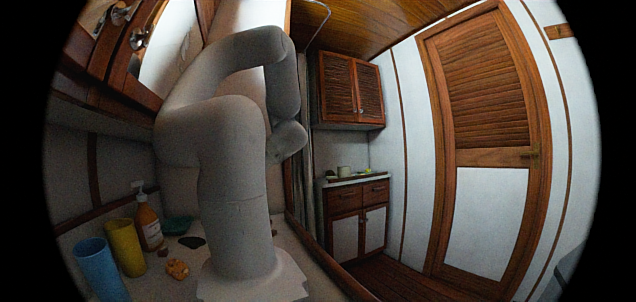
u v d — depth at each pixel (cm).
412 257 115.8
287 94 35.5
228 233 13.1
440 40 85.5
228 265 13.0
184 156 14.3
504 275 41.7
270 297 11.9
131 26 7.1
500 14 35.8
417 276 101.3
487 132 68.6
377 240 137.9
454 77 84.1
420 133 114.5
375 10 82.3
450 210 92.3
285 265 17.8
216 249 13.1
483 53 59.5
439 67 92.8
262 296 11.9
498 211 59.6
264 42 22.8
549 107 26.2
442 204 96.6
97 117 8.0
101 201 12.7
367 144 172.0
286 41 25.7
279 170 59.7
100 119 8.9
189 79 19.4
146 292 10.1
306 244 34.1
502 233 53.7
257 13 55.1
